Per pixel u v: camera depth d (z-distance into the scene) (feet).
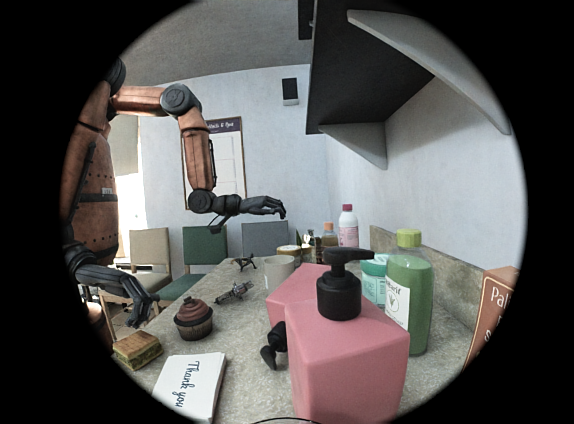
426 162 1.347
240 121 6.216
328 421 0.390
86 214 1.271
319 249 1.858
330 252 0.483
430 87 1.187
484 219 0.882
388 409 0.426
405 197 1.688
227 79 6.184
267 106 6.209
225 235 5.896
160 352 0.883
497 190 0.791
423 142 1.357
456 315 1.006
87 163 0.907
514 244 0.697
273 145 6.289
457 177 1.058
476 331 0.515
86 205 1.272
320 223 6.412
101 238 1.416
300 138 6.246
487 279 0.495
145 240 6.038
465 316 0.932
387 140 1.946
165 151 6.414
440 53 0.645
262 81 6.155
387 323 0.459
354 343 0.410
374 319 0.471
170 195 6.512
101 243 1.416
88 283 0.821
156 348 0.873
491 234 0.839
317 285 0.497
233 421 0.561
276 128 6.249
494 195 0.812
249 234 5.938
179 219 6.558
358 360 0.392
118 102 1.721
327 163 6.126
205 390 0.651
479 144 0.871
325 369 0.377
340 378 0.386
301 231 6.450
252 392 0.696
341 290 0.455
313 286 1.019
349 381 0.391
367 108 1.625
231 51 5.185
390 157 1.916
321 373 0.376
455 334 0.881
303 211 6.403
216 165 6.372
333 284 0.474
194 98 1.795
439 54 0.645
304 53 5.537
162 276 5.763
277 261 1.610
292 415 0.591
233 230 6.521
